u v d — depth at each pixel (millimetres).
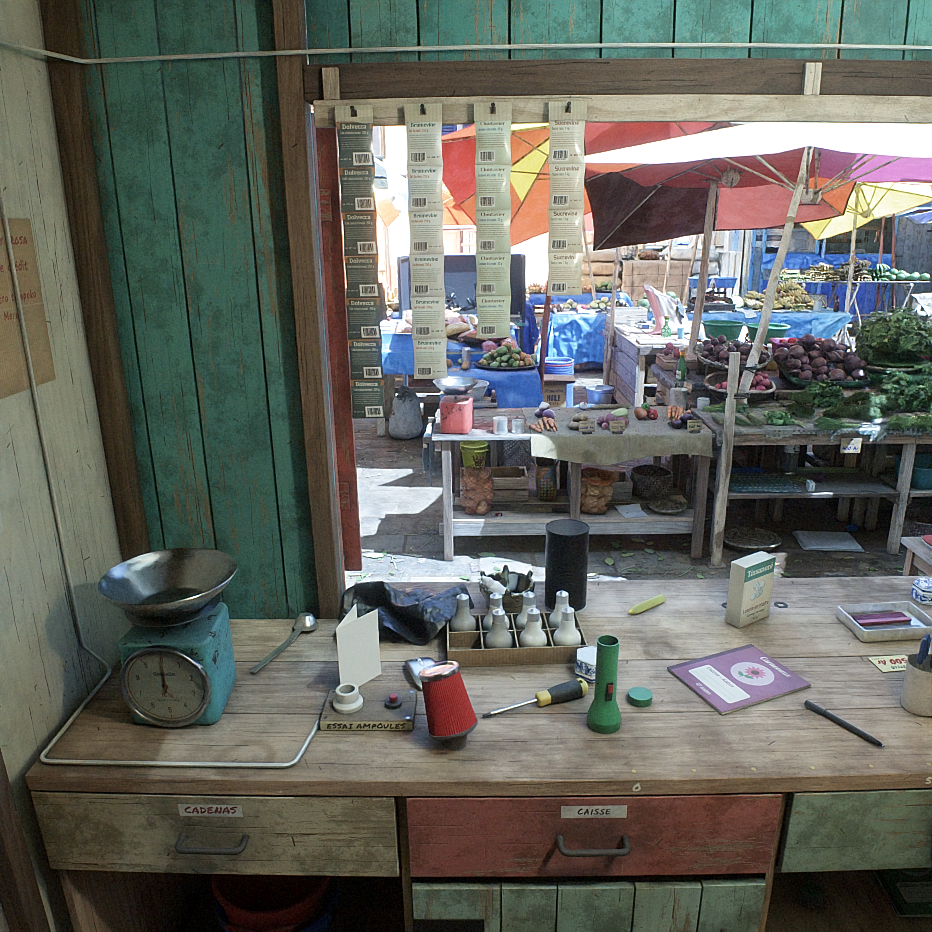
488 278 1477
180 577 1452
